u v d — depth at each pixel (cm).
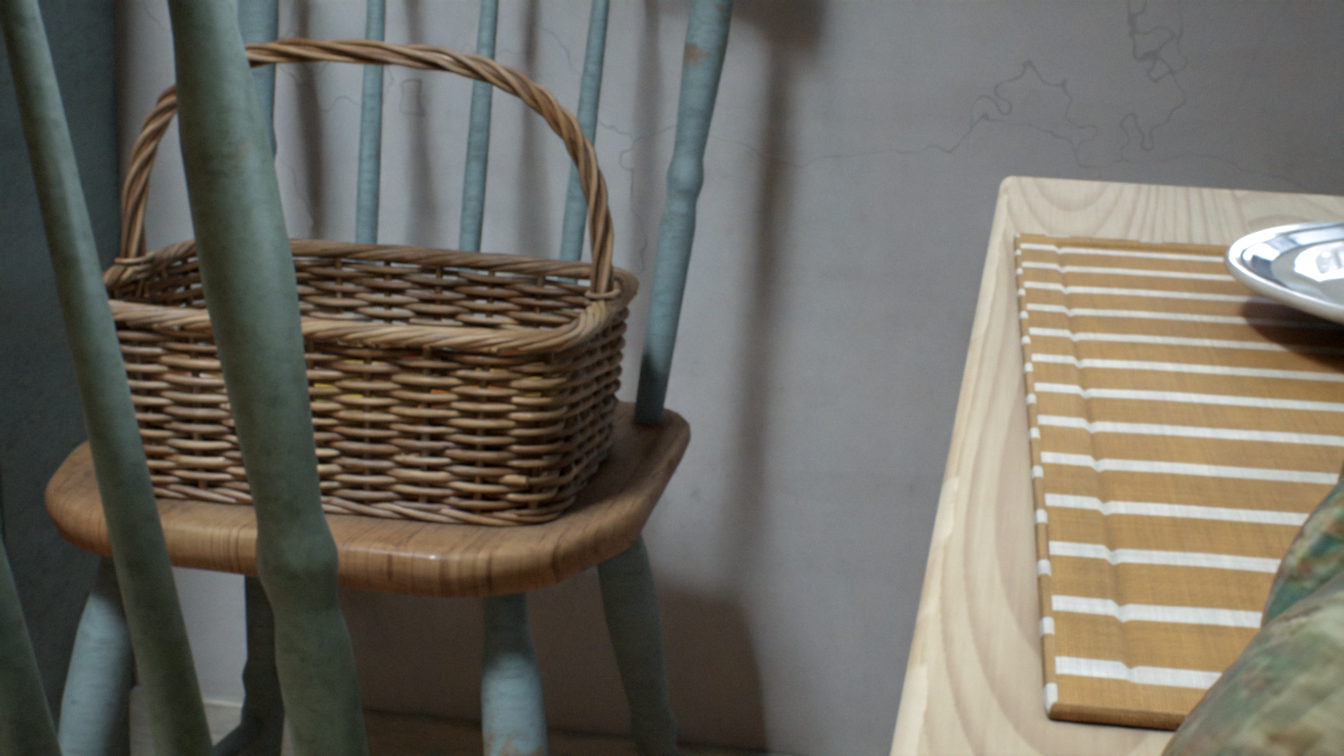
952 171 171.3
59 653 178.4
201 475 139.5
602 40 163.4
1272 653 22.1
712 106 160.0
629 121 174.7
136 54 180.2
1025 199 79.5
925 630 37.1
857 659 182.7
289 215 181.5
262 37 166.6
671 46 172.6
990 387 52.9
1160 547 40.9
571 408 139.1
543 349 133.5
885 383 176.5
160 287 152.9
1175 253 69.3
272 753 180.3
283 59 143.7
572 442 139.1
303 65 178.1
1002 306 61.8
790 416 178.5
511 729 137.9
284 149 180.2
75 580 180.4
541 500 137.5
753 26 171.1
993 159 170.6
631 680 167.5
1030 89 168.7
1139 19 166.0
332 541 75.6
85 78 174.8
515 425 135.6
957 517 43.0
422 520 138.3
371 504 138.6
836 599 181.7
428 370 135.2
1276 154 166.8
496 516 137.4
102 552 138.1
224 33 72.3
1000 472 46.0
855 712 183.9
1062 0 166.6
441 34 175.5
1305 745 20.6
